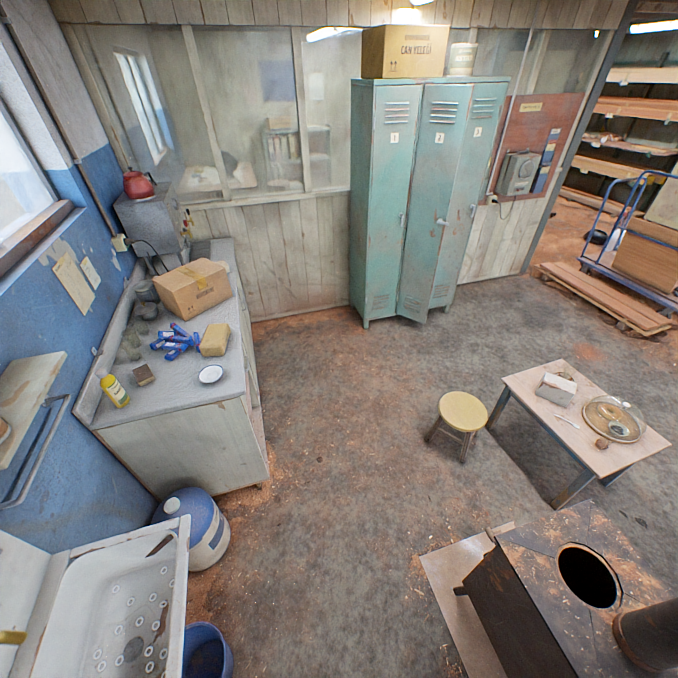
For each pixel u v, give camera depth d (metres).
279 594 1.426
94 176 1.594
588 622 0.827
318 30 3.348
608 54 2.377
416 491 1.765
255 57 3.948
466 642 1.295
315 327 2.910
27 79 1.206
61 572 0.822
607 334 2.773
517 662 1.030
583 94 2.497
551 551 0.950
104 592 0.906
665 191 4.218
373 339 2.768
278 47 3.951
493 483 1.793
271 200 2.322
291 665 1.255
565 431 1.524
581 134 2.730
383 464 1.889
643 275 3.013
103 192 1.659
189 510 1.322
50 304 1.074
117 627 0.847
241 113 4.256
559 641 0.801
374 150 1.933
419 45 1.711
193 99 4.027
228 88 4.058
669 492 1.740
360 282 2.671
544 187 2.944
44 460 0.912
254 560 1.527
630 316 2.752
